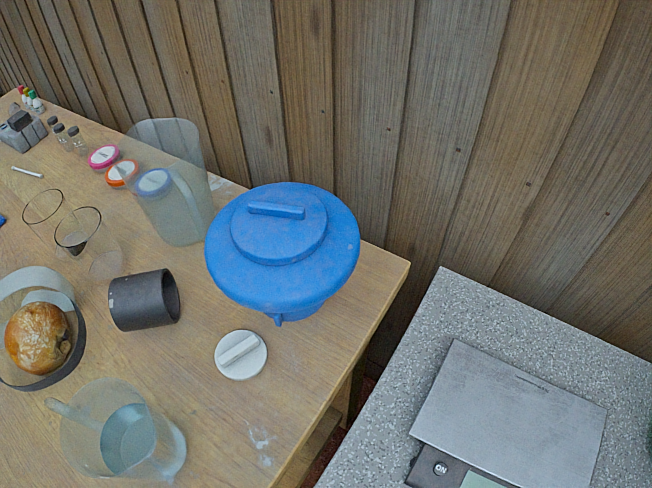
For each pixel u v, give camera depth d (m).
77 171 0.698
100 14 0.678
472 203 0.541
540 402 0.368
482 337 0.445
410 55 0.433
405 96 0.479
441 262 0.671
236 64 0.595
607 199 0.405
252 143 0.724
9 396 0.406
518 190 0.477
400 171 0.577
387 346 1.027
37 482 0.341
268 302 0.369
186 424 0.403
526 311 0.465
